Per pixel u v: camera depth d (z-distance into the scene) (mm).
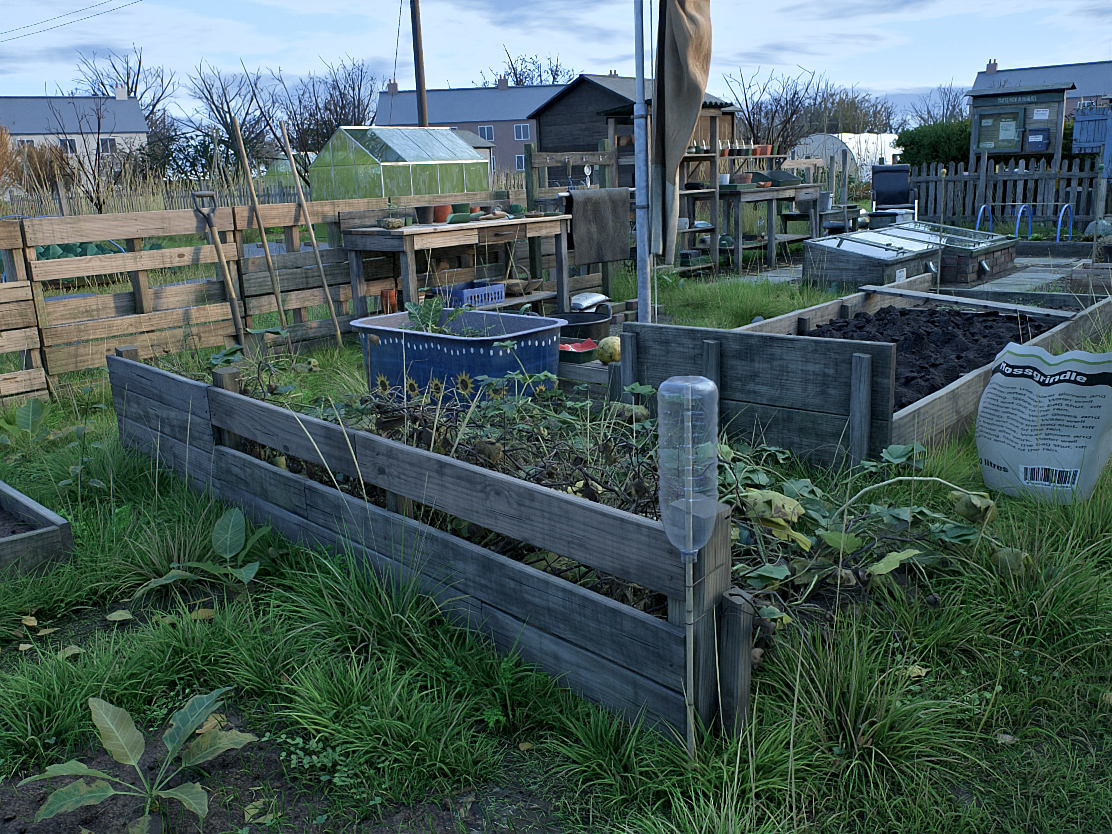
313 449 2623
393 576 2434
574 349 4154
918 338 4149
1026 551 2510
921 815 1630
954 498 2444
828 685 1945
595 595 1894
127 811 1744
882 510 2391
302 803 1762
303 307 5887
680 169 9805
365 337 3970
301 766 1861
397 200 6311
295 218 5742
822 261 7875
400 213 6252
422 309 3935
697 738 1763
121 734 1761
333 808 1689
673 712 1775
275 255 5670
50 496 3068
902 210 12223
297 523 2778
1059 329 4605
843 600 2377
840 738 1746
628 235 7538
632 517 1769
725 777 1565
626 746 1838
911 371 3785
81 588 2617
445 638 2264
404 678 1938
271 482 2852
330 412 3065
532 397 3395
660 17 3453
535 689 2037
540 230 6490
